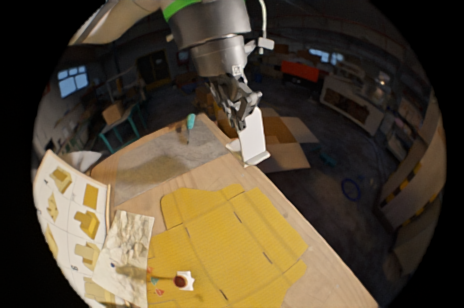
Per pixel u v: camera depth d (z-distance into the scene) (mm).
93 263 81
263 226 250
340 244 756
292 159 1067
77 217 114
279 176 1322
